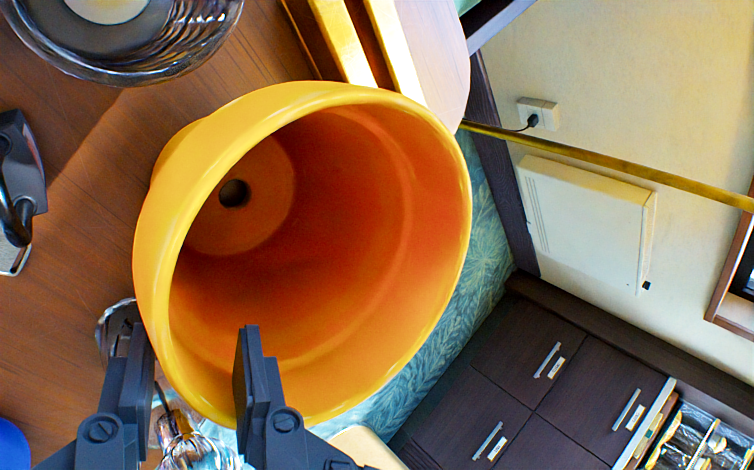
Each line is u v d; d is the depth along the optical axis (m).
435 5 0.295
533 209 1.520
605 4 0.830
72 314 0.213
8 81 0.159
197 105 0.218
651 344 1.707
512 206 1.766
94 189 0.200
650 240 1.258
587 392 1.743
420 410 2.080
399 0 0.274
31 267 0.192
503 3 0.645
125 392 0.114
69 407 0.228
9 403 0.203
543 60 1.077
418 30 0.294
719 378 1.504
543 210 1.479
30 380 0.208
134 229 0.220
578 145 1.230
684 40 0.762
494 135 0.906
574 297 2.023
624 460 1.508
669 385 1.592
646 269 1.372
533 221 1.588
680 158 0.988
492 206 1.849
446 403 1.988
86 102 0.183
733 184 0.920
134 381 0.118
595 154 0.745
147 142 0.208
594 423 1.656
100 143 0.194
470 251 1.871
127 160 0.205
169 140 0.215
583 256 1.521
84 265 0.209
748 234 1.010
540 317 2.044
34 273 0.193
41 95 0.170
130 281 0.228
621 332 1.796
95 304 0.220
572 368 1.832
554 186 1.323
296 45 0.241
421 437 1.939
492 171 1.663
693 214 1.090
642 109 0.967
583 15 0.890
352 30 0.221
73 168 0.190
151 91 0.201
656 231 1.257
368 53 0.251
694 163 0.966
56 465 0.095
